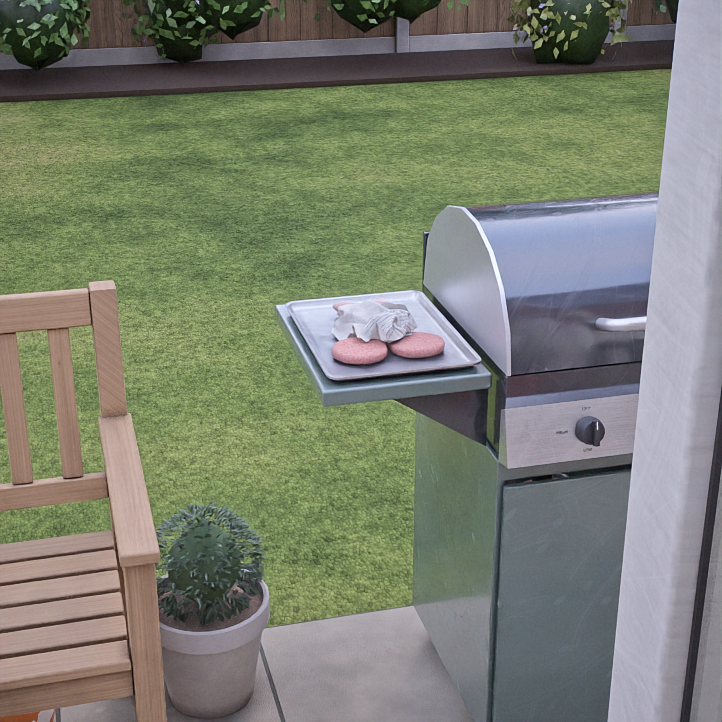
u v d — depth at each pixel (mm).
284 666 2748
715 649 771
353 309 2271
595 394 2140
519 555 2213
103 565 2352
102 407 2421
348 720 2584
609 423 2133
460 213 2220
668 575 752
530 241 2131
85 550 2408
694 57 678
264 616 2542
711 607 758
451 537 2458
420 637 2845
